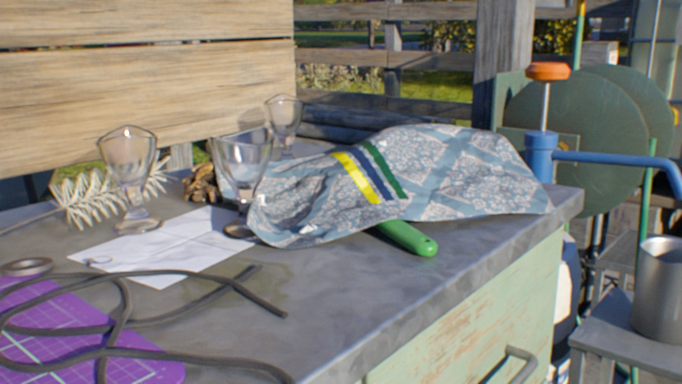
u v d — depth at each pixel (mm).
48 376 347
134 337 388
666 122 1408
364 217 567
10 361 355
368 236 571
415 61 4755
